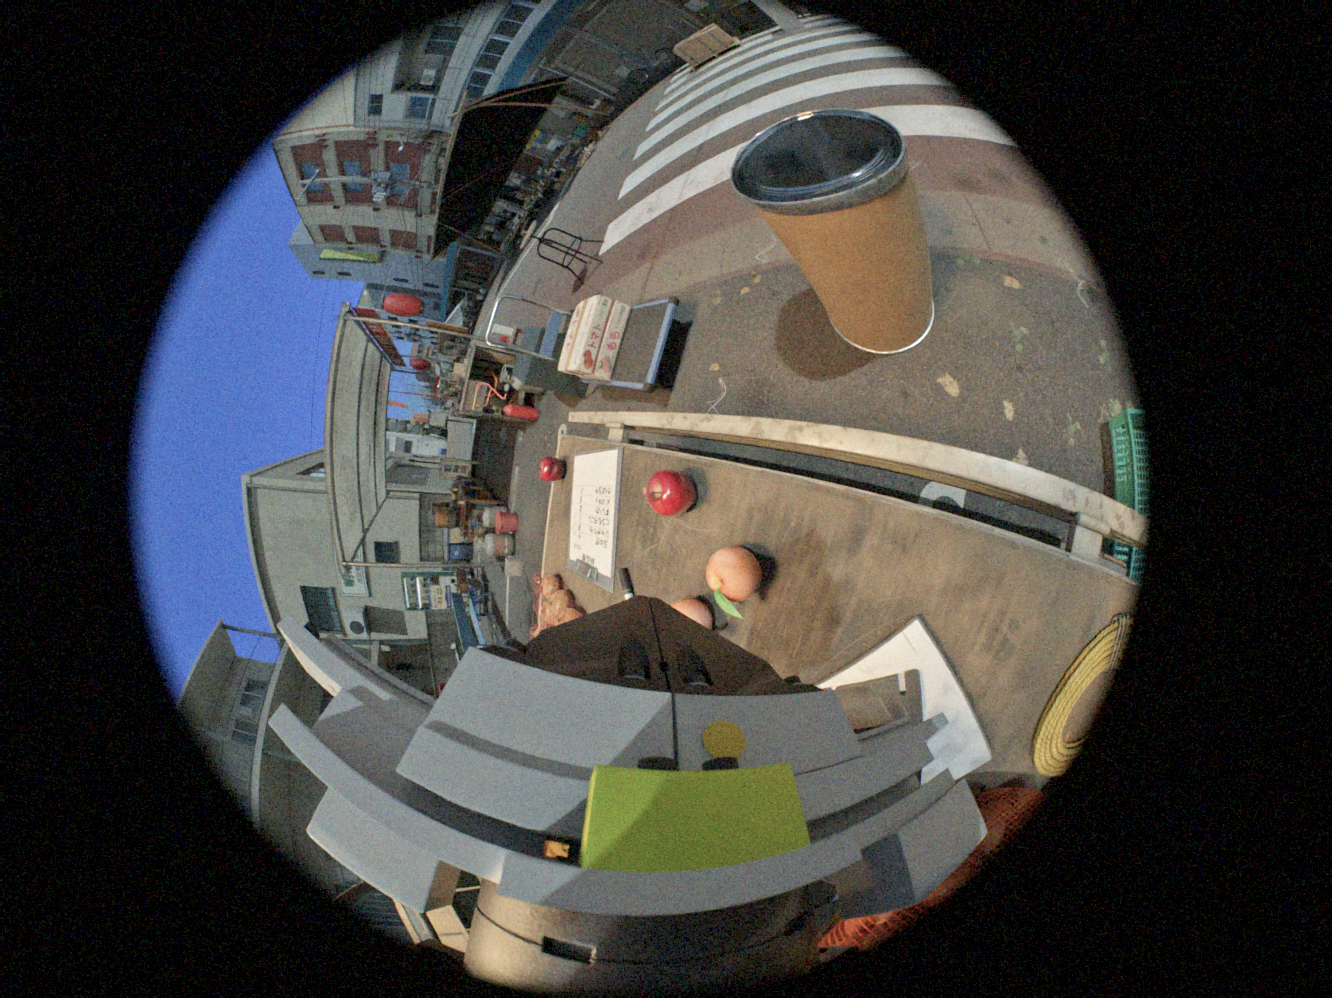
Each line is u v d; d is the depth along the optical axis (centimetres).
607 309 133.9
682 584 47.0
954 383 48.7
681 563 47.6
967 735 9.0
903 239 26.5
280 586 332.4
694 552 45.6
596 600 67.1
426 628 591.5
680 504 42.0
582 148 378.5
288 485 348.2
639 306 137.5
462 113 148.3
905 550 22.2
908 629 19.5
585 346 134.9
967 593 15.6
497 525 330.9
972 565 15.6
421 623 630.9
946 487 52.8
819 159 22.8
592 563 68.2
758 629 35.5
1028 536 14.6
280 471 367.2
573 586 76.4
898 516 23.3
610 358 145.4
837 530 28.9
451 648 528.5
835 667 26.2
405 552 586.2
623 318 140.2
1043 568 7.8
